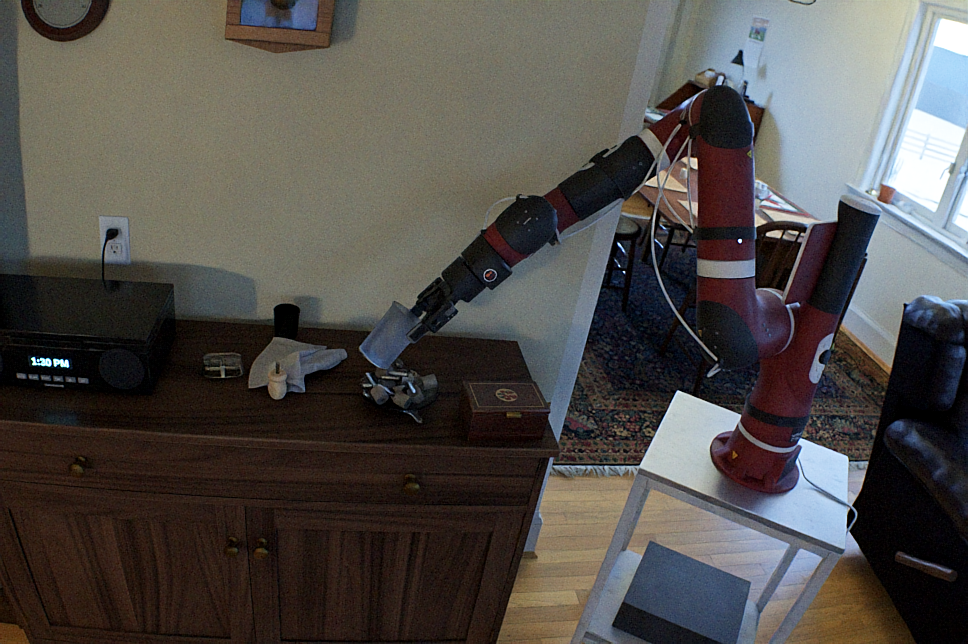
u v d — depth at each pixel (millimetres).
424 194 1495
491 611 1583
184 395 1257
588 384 3089
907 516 2008
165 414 1197
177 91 1275
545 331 1733
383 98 1371
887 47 3887
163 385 1269
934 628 1790
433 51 1341
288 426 1243
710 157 1152
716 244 1172
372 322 1631
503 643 1812
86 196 1338
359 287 1579
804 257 1165
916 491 1990
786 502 1353
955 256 3389
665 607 1609
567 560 2135
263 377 1351
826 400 3365
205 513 1280
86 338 1140
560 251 1628
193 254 1458
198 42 1236
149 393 1222
